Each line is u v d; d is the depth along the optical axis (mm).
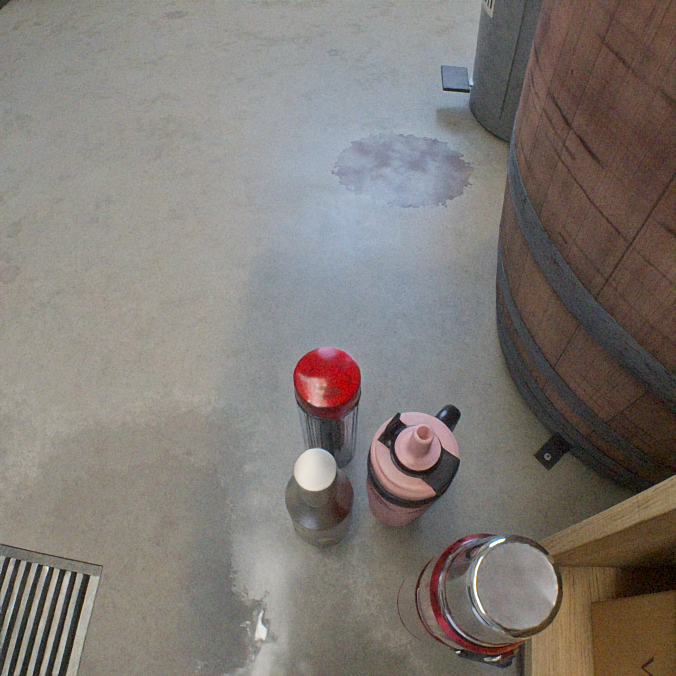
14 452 675
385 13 1351
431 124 1056
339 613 571
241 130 1049
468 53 1227
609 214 363
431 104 1097
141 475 661
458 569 330
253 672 536
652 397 421
